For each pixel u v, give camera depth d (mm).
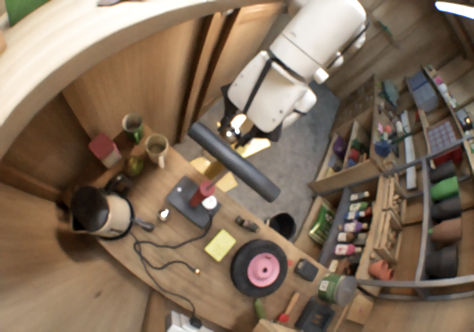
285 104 251
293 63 204
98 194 364
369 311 770
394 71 2007
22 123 52
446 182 639
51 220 347
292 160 2084
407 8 1133
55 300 140
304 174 2088
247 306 596
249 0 166
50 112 300
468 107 769
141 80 601
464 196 630
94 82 395
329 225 1709
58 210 444
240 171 260
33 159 307
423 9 945
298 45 187
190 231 626
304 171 2102
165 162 672
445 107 1133
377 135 1432
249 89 266
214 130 1834
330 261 1193
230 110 314
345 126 2220
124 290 402
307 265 694
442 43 1071
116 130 683
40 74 51
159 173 651
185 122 1351
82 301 206
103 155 485
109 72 424
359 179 1517
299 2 204
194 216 638
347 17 143
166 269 548
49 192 405
